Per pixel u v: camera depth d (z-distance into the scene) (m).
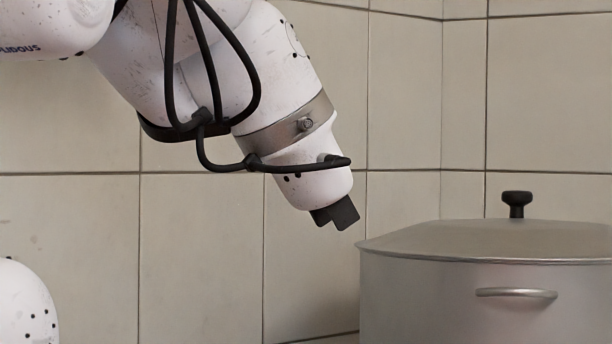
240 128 1.051
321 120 1.050
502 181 1.876
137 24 0.957
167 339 1.518
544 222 1.509
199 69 1.034
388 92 1.834
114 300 1.455
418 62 1.888
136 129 1.474
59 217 1.393
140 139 1.482
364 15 1.789
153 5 0.937
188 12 0.938
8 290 0.788
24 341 0.786
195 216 1.549
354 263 1.784
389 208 1.842
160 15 0.946
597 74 1.790
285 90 1.035
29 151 1.361
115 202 1.453
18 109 1.349
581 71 1.804
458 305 1.398
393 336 1.452
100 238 1.437
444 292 1.406
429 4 1.906
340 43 1.750
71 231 1.406
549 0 1.831
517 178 1.862
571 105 1.813
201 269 1.558
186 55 0.988
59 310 1.396
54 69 1.384
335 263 1.752
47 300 0.806
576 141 1.809
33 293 0.796
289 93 1.036
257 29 1.024
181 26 0.957
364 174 1.797
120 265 1.461
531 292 1.346
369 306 1.497
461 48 1.913
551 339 1.380
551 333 1.380
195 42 0.973
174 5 0.912
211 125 1.049
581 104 1.804
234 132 1.061
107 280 1.446
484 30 1.891
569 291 1.381
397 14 1.850
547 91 1.834
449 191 1.926
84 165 1.418
